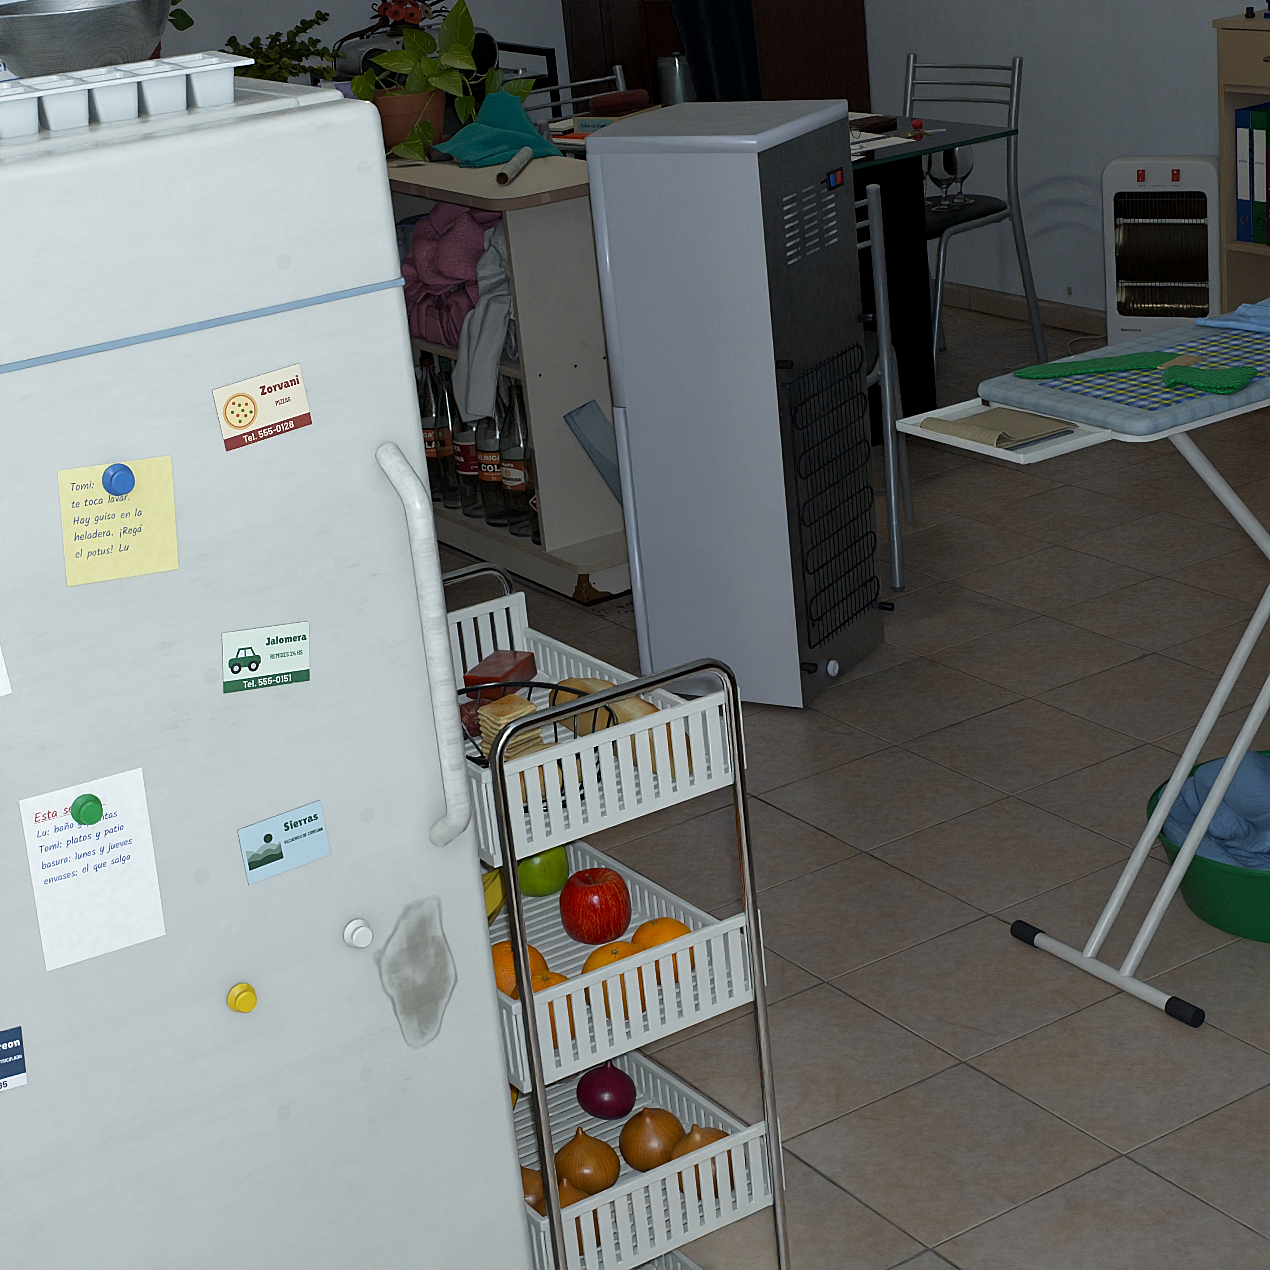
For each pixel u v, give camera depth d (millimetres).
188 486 1928
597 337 5310
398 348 1997
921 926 3759
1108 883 3832
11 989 1949
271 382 1943
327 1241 2167
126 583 1919
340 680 2041
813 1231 3033
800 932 3780
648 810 2351
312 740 2040
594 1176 2553
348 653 2039
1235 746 3523
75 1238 2032
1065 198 7023
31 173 1805
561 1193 2474
